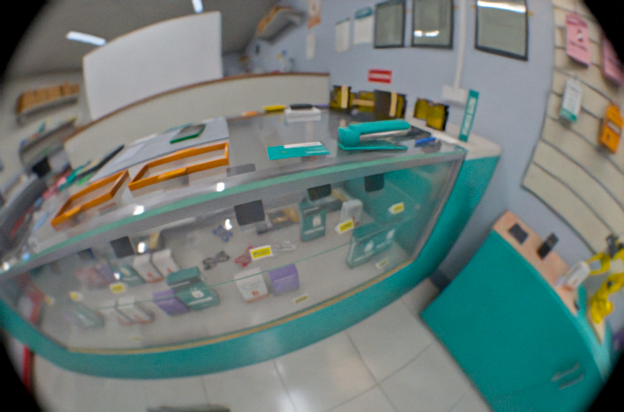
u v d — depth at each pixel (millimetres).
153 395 419
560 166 282
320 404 563
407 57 792
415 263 651
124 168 252
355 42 1088
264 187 210
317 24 1384
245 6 2013
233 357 505
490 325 448
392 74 942
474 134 613
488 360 419
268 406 541
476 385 439
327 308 509
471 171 447
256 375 663
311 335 639
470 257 792
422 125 531
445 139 396
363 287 550
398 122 269
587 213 182
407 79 865
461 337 582
